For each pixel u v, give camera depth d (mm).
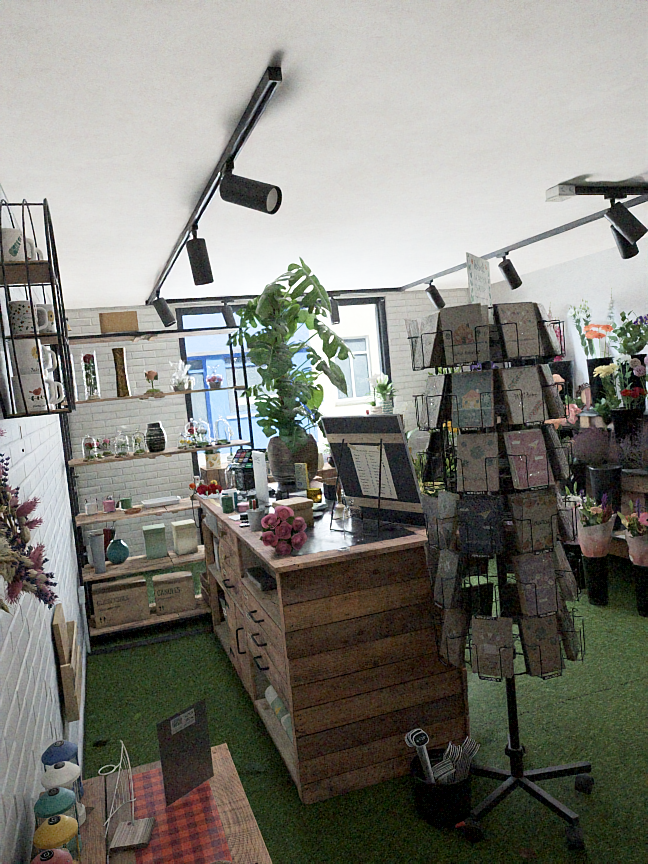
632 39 1757
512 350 1970
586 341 5577
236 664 3499
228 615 3564
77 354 5715
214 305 6069
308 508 2896
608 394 4632
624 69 1939
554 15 1596
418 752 2370
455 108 2109
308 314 4543
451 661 2186
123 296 5282
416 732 2371
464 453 2058
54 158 2205
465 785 2220
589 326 5077
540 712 2905
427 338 2123
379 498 2604
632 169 3015
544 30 1664
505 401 2005
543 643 2070
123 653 4035
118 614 4236
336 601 2410
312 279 4132
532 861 2055
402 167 2661
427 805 2231
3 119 1874
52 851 1045
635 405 4539
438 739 2571
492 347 2370
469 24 1600
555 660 2068
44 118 1893
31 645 1748
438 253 4707
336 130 2198
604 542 3981
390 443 2629
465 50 1729
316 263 4637
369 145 2371
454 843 2159
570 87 2031
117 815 1316
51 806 1184
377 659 2472
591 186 3245
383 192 2999
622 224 3265
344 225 3570
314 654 2394
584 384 5424
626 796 2296
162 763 1315
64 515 3707
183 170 2446
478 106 2111
